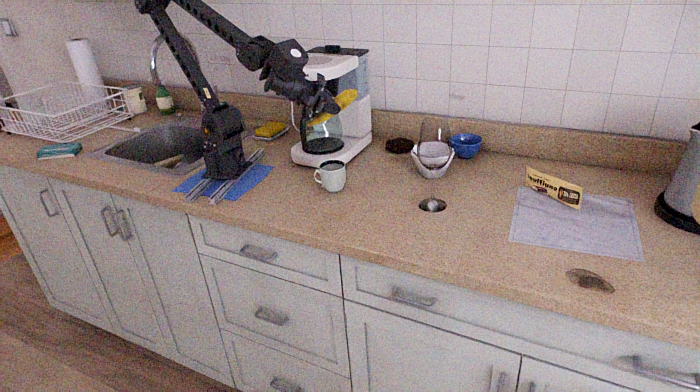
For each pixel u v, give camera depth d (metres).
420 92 1.499
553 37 1.251
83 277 1.894
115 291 1.836
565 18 1.218
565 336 0.957
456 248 1.041
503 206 1.178
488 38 1.327
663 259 0.965
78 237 1.747
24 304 2.393
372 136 1.621
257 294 1.398
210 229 1.353
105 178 1.470
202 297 1.538
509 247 1.032
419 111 1.532
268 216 1.211
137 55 2.026
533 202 1.183
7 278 2.592
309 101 1.057
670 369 0.883
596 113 1.290
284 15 1.598
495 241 1.054
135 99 1.961
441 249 1.042
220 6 1.703
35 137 1.826
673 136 1.231
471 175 1.330
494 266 0.980
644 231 1.051
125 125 1.881
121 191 1.418
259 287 1.376
